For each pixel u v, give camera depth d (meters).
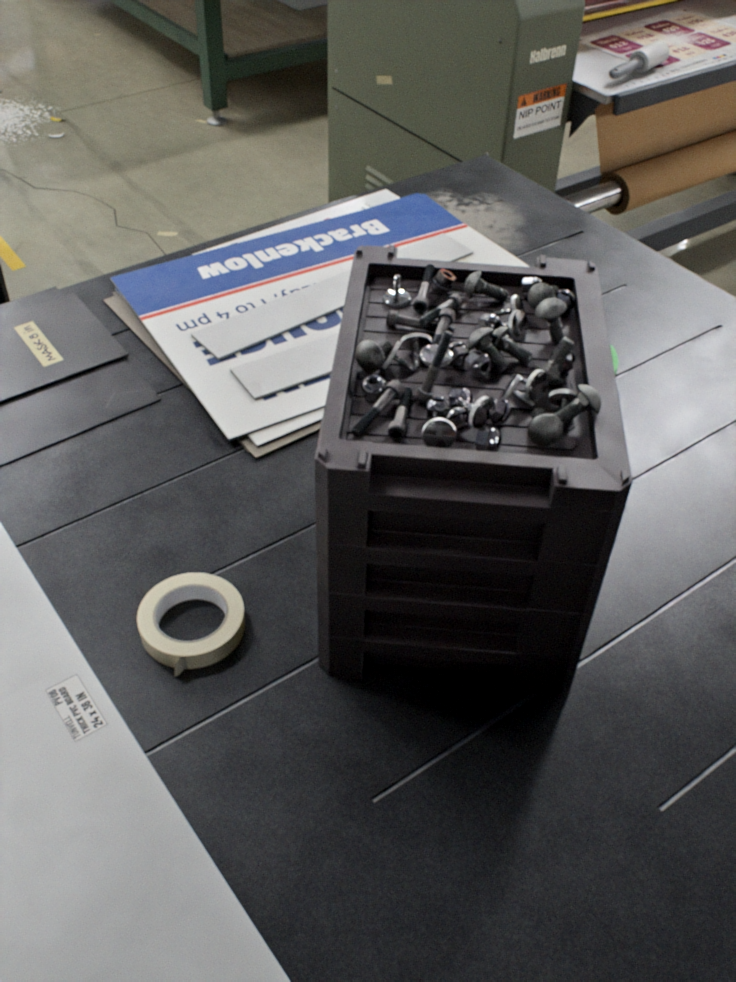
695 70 2.248
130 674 1.010
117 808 0.894
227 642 1.018
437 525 0.875
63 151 3.974
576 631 0.928
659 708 0.996
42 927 0.811
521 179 1.863
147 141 4.057
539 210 1.773
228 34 4.276
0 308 1.493
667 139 2.826
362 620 0.945
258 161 3.939
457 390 0.881
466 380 0.925
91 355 1.401
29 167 3.862
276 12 4.511
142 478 1.227
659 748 0.962
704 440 1.314
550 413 0.892
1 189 3.720
